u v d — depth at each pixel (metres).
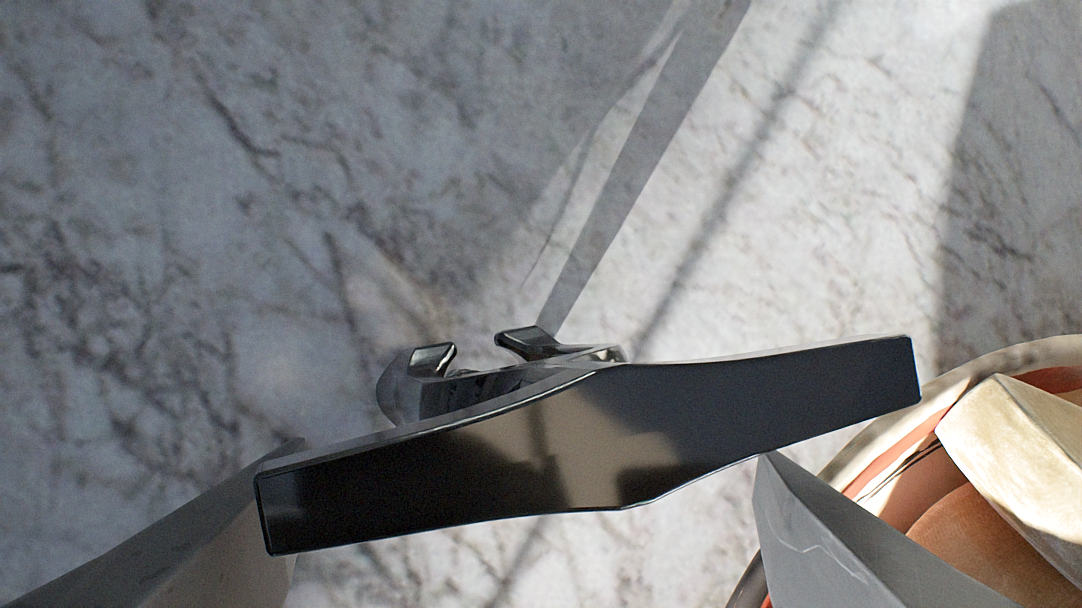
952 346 0.303
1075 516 0.208
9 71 0.236
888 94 0.302
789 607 0.109
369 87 0.260
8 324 0.234
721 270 0.284
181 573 0.086
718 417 0.103
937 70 0.308
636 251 0.277
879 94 0.301
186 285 0.245
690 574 0.276
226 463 0.245
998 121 0.313
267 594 0.108
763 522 0.120
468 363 0.263
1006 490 0.221
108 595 0.080
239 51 0.252
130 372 0.241
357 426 0.255
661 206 0.280
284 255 0.252
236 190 0.250
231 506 0.100
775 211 0.289
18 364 0.234
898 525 0.259
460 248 0.264
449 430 0.096
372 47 0.261
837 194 0.295
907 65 0.305
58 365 0.236
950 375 0.241
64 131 0.239
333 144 0.257
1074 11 0.325
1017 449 0.220
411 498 0.095
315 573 0.250
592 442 0.099
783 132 0.291
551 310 0.270
